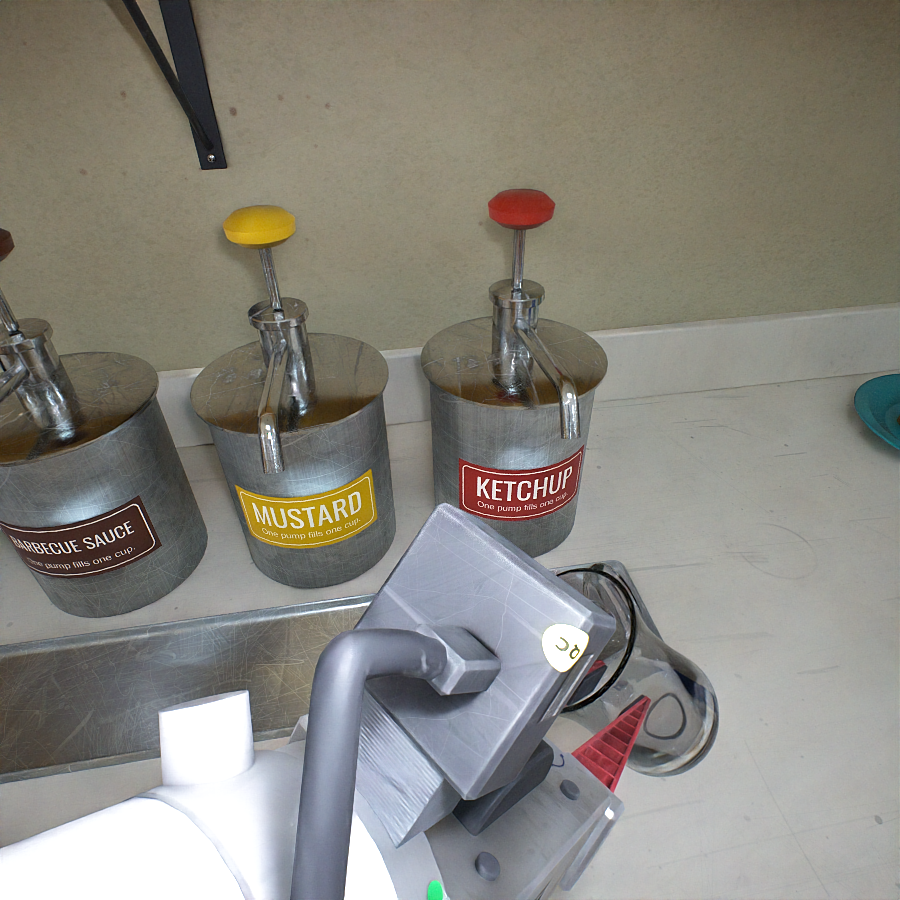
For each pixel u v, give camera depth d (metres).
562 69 0.566
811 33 0.581
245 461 0.464
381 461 0.524
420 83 0.554
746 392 0.808
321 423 0.439
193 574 0.573
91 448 0.439
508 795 0.151
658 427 0.748
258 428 0.357
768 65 0.593
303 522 0.497
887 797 0.406
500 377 0.481
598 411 0.778
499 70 0.558
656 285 0.722
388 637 0.084
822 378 0.832
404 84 0.553
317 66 0.534
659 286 0.723
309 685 0.475
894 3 0.577
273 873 0.103
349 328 0.692
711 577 0.558
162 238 0.600
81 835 0.101
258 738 0.438
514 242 0.454
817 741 0.436
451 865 0.136
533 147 0.604
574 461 0.525
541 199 0.425
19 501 0.441
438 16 0.525
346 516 0.510
